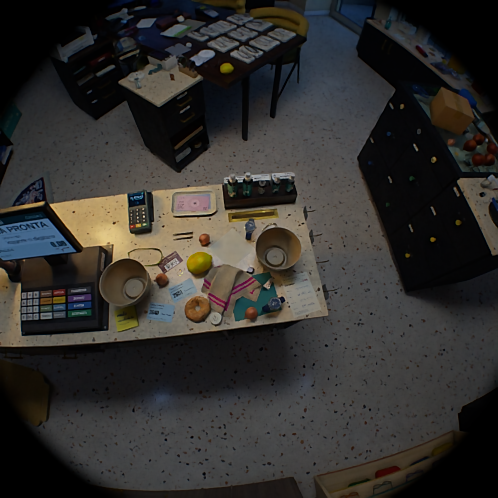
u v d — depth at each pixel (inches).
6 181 84.73
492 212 43.89
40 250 27.91
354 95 109.08
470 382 62.77
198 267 33.63
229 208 40.27
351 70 117.79
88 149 91.04
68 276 32.27
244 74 65.79
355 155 93.78
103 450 54.20
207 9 79.12
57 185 84.17
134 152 90.69
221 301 33.60
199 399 60.50
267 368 64.01
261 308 34.20
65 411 57.10
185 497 45.39
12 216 23.07
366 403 61.06
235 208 40.31
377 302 71.75
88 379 60.78
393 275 75.20
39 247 27.47
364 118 102.82
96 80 85.52
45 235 26.10
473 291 73.87
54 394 58.51
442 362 65.22
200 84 66.59
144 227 36.83
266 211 40.25
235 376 62.99
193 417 58.78
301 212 40.45
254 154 91.87
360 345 66.89
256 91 106.76
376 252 78.03
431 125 53.31
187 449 55.77
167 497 45.24
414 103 56.27
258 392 61.67
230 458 55.38
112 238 37.51
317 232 80.05
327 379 63.31
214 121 98.14
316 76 113.61
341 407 60.64
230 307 34.02
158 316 33.19
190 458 54.97
